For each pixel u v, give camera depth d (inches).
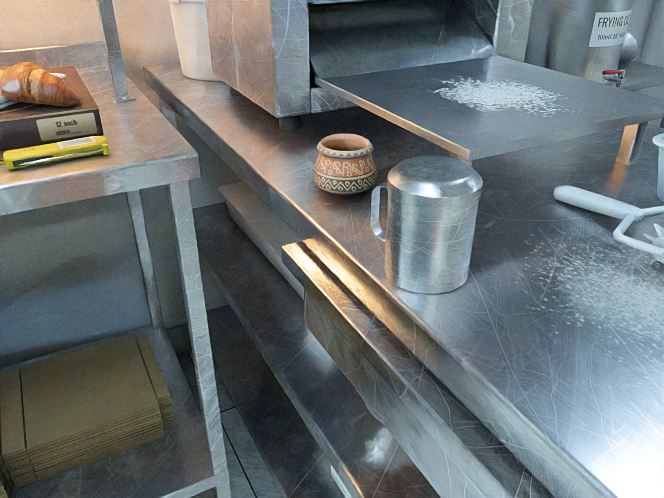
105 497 44.90
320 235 24.78
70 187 30.24
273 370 39.92
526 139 24.42
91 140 32.23
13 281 56.67
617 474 13.73
